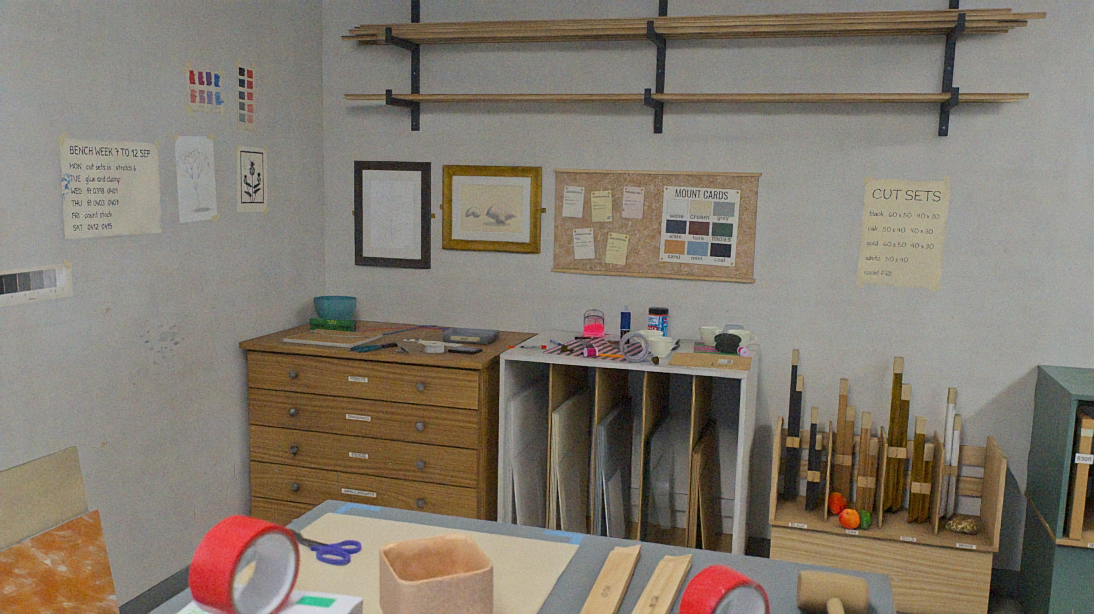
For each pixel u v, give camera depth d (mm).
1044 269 3353
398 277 4091
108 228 2902
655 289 3770
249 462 3722
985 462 3464
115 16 2878
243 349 3634
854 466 3620
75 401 2823
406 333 3850
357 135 4055
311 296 4094
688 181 3662
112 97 2888
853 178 3497
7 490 2572
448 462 3403
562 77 3762
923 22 3185
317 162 4070
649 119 3685
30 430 2667
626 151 3728
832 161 3510
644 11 3634
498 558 1555
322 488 3573
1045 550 3152
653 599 1380
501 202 3893
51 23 2646
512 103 3836
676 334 3771
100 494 2948
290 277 3923
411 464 3448
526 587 1448
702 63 3598
